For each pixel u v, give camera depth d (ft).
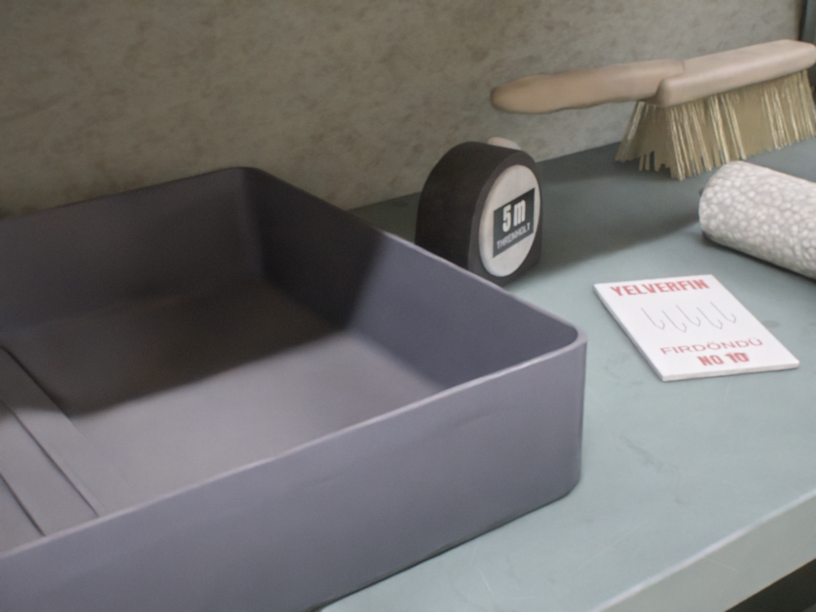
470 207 1.750
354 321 1.695
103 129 1.923
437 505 1.208
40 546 0.949
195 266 1.851
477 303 1.433
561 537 1.274
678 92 2.299
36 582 0.957
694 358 1.624
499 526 1.295
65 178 1.912
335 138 2.196
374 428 1.121
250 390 1.569
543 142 2.510
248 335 1.721
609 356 1.661
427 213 1.790
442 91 2.306
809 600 3.188
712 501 1.330
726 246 2.029
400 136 2.283
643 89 2.264
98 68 1.883
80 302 1.755
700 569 1.249
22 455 1.319
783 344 1.684
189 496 1.020
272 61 2.064
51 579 0.965
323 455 1.095
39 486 1.257
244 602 1.098
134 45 1.906
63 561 0.966
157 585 1.031
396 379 1.590
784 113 2.551
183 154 2.023
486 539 1.273
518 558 1.242
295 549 1.113
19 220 1.658
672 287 1.845
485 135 2.408
